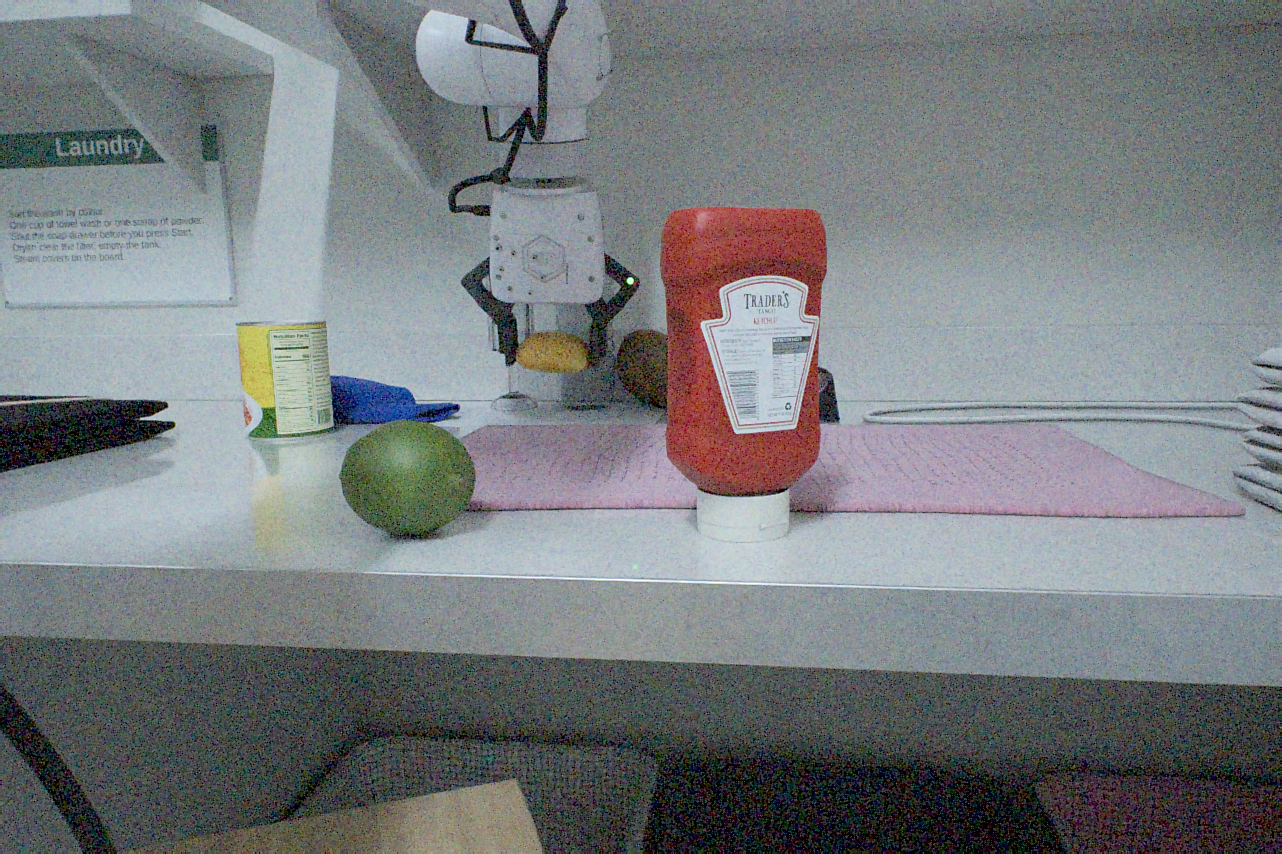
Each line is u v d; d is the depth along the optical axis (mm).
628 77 994
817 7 821
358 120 1042
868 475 599
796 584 397
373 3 789
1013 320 983
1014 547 446
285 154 1060
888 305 997
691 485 573
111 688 710
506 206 780
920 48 950
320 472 657
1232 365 944
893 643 395
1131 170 942
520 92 660
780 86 974
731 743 1108
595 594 410
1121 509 497
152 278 1101
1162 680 382
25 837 629
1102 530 474
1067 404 919
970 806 996
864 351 991
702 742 1113
